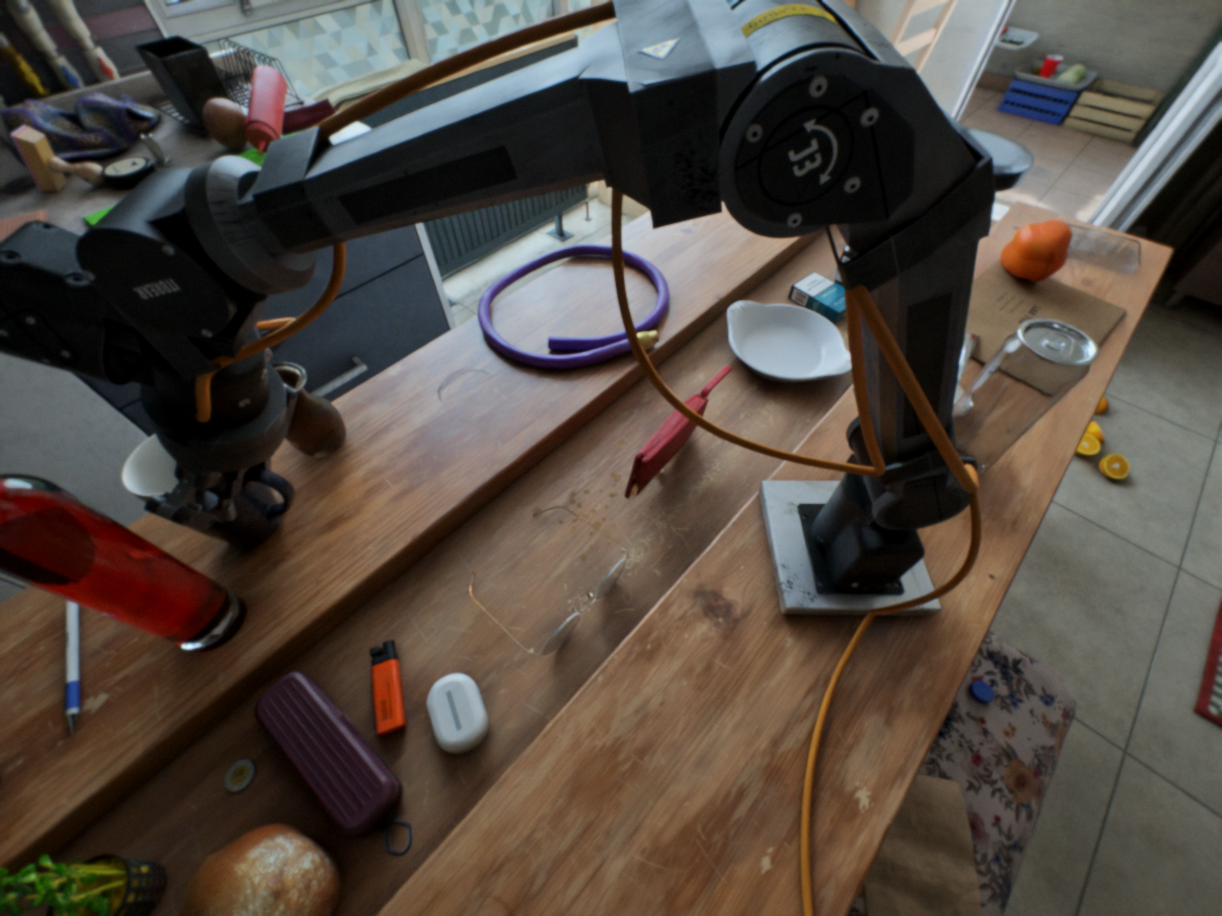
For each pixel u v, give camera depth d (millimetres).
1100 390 616
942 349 258
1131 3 2776
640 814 374
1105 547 1401
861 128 161
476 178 192
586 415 629
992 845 669
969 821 681
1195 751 1109
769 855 359
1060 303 710
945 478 326
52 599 482
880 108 156
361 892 378
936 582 476
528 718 446
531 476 599
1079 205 2476
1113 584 1338
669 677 431
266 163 209
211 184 202
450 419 607
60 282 231
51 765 399
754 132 160
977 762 723
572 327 703
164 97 1064
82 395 801
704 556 496
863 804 375
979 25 2106
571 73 173
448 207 201
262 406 324
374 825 390
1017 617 1292
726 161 170
